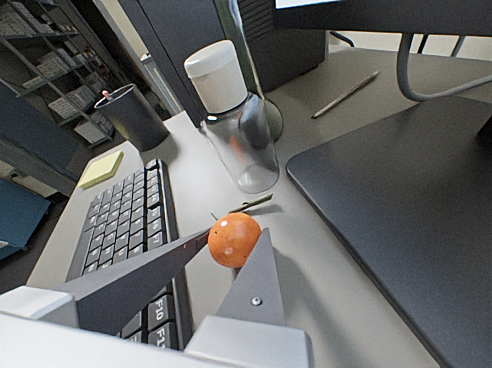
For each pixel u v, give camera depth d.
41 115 2.146
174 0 0.221
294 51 0.310
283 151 0.226
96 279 0.070
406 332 0.098
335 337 0.106
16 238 1.495
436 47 0.312
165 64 0.259
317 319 0.114
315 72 0.337
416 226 0.116
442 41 0.302
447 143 0.145
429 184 0.130
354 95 0.251
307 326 0.113
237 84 0.122
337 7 0.129
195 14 0.236
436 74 0.223
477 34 0.075
